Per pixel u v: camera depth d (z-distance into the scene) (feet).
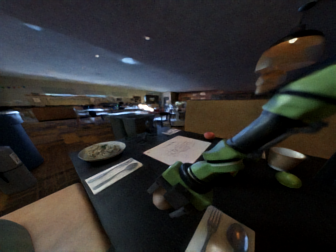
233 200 1.016
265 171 1.436
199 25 4.904
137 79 21.074
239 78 16.066
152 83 25.645
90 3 3.791
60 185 3.504
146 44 6.497
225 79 16.738
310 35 3.697
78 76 18.439
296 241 0.716
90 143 7.084
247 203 0.985
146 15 4.326
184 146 2.249
